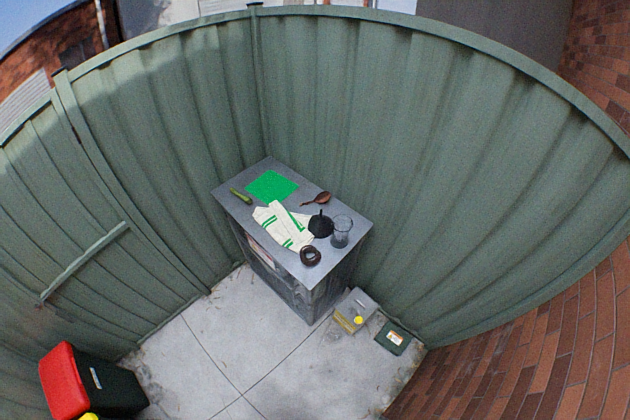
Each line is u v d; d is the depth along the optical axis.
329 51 0.766
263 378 1.357
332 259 0.979
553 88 0.300
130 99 0.685
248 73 1.074
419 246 1.016
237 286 1.886
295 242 1.028
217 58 0.893
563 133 0.346
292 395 1.274
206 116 1.059
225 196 1.224
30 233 0.449
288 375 1.386
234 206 1.176
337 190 1.282
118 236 0.920
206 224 1.434
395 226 1.100
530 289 0.613
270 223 1.087
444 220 0.856
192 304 1.727
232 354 1.469
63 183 0.558
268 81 1.121
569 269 0.435
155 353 1.356
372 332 1.625
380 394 1.260
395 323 1.666
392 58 0.636
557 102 0.313
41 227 0.505
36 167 0.421
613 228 0.249
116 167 0.776
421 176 0.835
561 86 0.277
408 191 0.924
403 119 0.733
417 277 1.147
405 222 1.026
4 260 0.297
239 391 1.263
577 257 0.399
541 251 0.544
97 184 0.704
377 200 1.063
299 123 1.151
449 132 0.633
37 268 0.501
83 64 0.429
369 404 1.210
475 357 0.796
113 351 1.116
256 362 1.443
